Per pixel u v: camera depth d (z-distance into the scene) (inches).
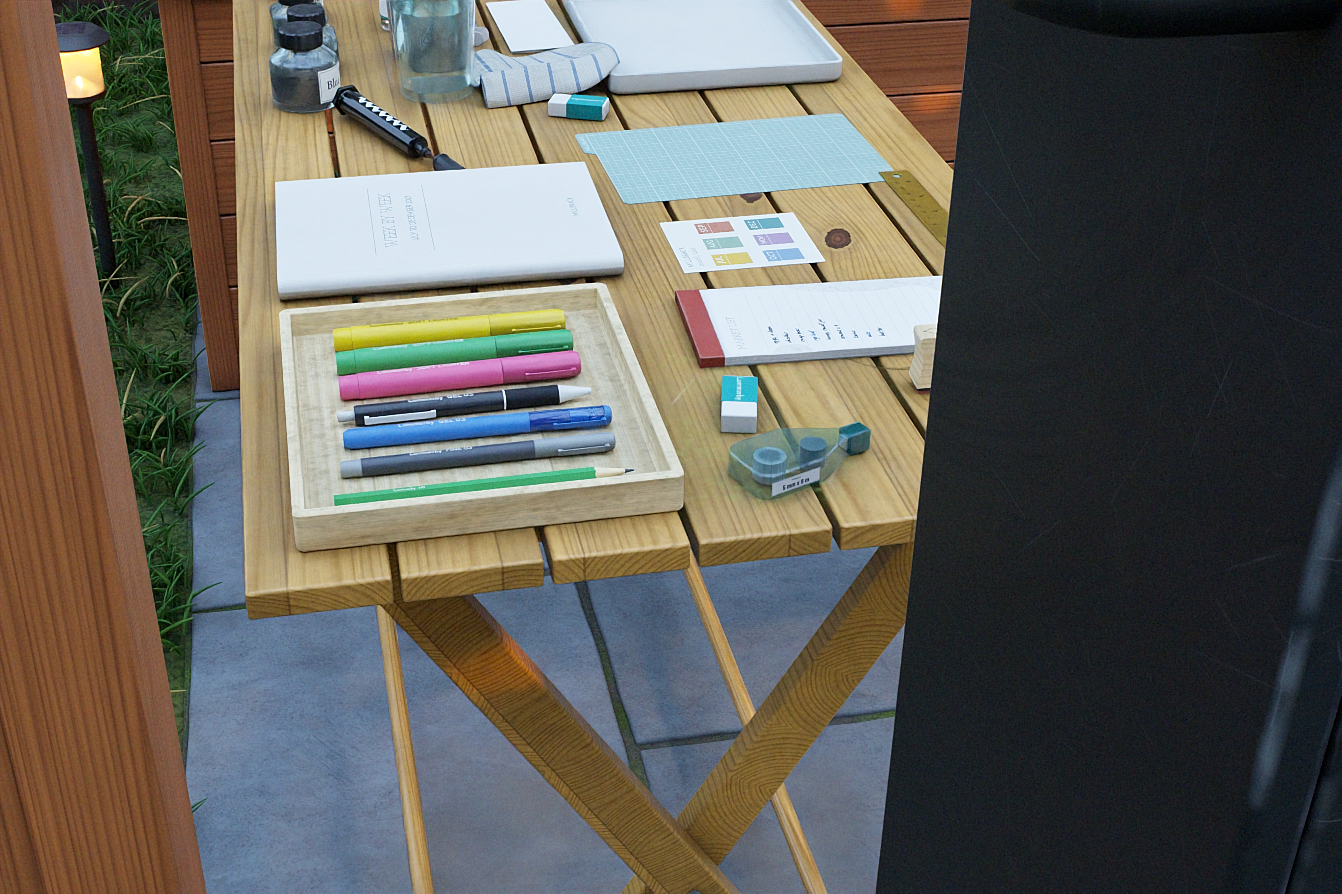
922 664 16.65
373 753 68.79
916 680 16.88
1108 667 12.55
